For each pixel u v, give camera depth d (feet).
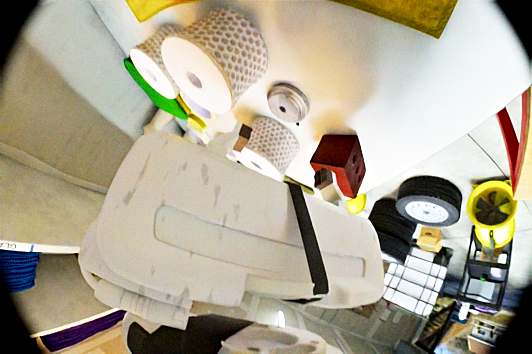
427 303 4.350
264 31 0.409
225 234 0.232
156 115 1.596
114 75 1.049
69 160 0.967
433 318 12.136
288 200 0.315
